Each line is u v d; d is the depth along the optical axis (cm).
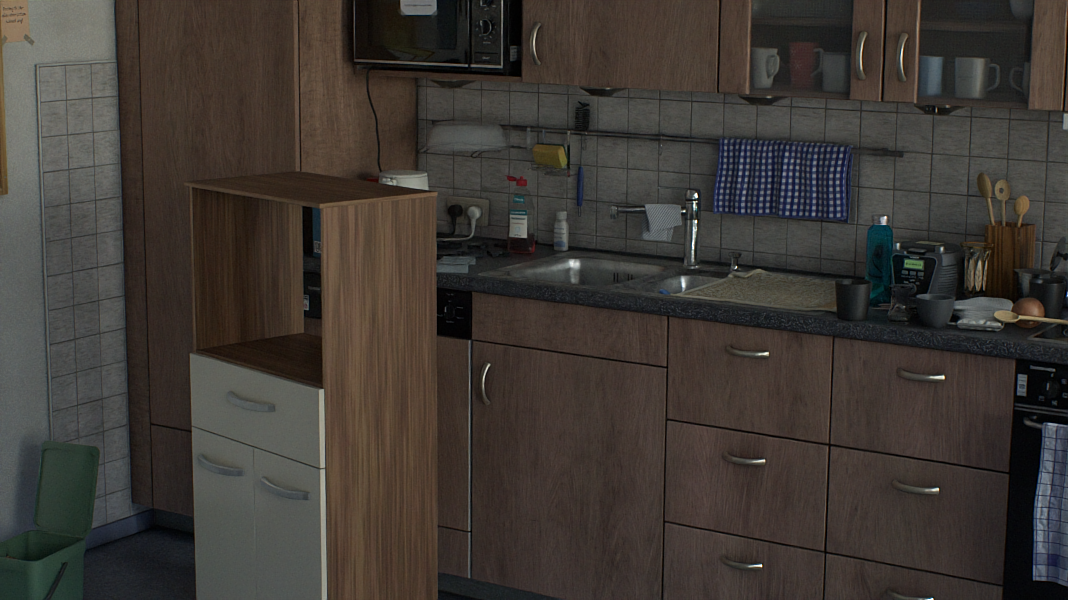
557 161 542.1
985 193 470.2
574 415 494.2
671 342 475.0
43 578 508.4
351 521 470.5
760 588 471.6
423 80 575.2
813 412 456.4
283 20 527.6
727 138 517.0
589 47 503.0
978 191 485.2
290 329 520.1
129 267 574.6
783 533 465.8
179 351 568.4
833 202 501.6
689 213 518.2
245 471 486.3
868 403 448.2
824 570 461.7
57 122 547.4
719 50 483.6
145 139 563.1
